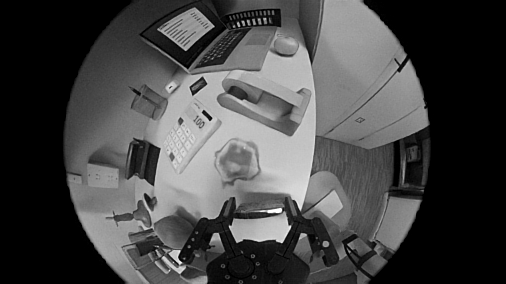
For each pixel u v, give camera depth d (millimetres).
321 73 246
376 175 534
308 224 80
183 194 180
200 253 56
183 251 51
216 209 160
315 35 147
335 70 207
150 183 205
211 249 140
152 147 225
